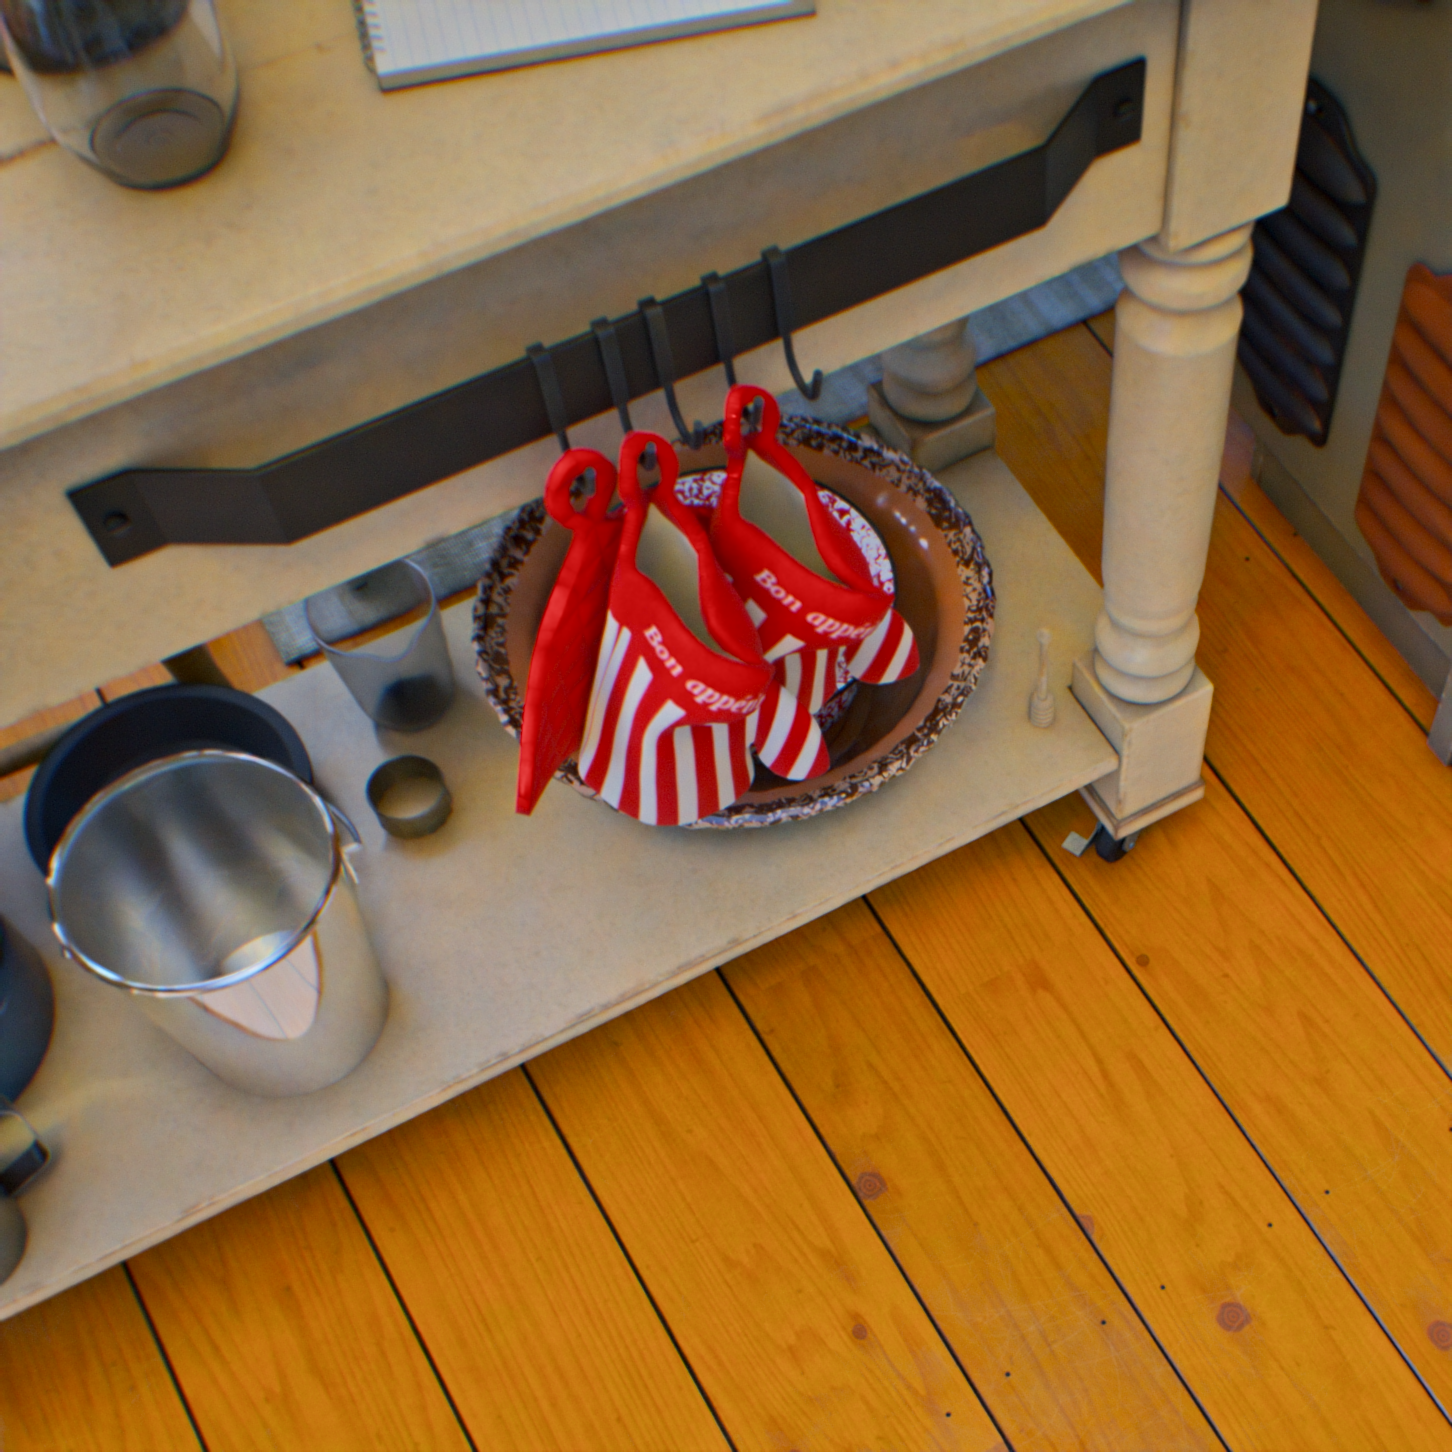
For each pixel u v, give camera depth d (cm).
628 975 151.2
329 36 91.6
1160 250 117.4
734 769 120.7
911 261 101.5
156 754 157.6
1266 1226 164.3
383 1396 158.1
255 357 90.1
